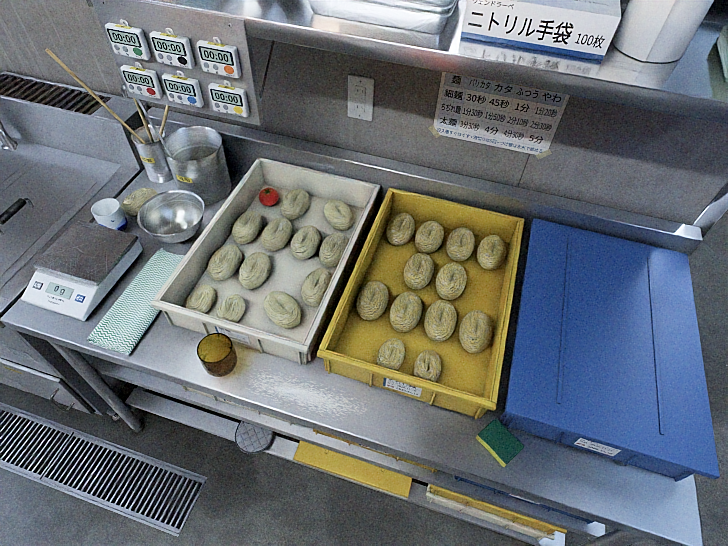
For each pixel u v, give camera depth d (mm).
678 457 889
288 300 1154
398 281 1254
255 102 983
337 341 1122
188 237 1307
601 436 910
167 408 1692
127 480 1809
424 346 1132
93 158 1556
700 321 2188
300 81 1262
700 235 1199
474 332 1111
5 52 1516
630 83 741
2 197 1426
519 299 1243
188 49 923
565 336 1049
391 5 805
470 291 1240
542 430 983
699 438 913
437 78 1140
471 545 1589
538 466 976
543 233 1248
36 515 1609
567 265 1176
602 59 782
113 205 1342
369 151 1366
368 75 1189
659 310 1101
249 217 1333
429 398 1029
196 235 1354
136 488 1673
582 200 1270
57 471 1717
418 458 987
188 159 1468
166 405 1699
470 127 1208
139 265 1279
